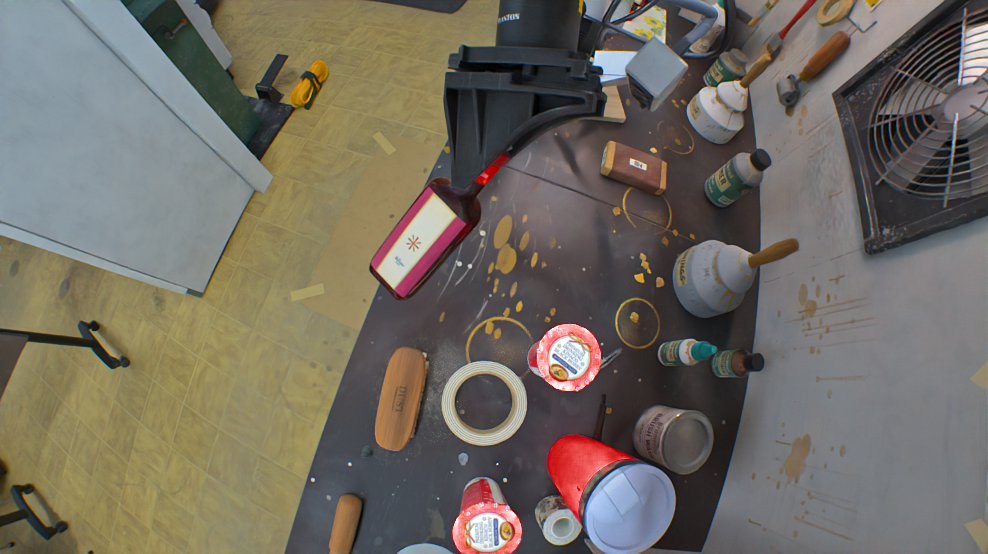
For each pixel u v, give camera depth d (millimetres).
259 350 1236
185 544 942
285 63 1681
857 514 193
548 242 484
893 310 234
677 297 475
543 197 504
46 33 377
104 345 1143
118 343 1158
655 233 502
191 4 1116
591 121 554
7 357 618
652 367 443
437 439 400
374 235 1406
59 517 849
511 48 178
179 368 1171
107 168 663
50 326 1118
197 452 1079
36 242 505
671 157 548
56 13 378
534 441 407
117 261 784
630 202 513
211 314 1255
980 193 157
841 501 216
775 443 340
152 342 1185
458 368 428
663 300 472
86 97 528
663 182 501
